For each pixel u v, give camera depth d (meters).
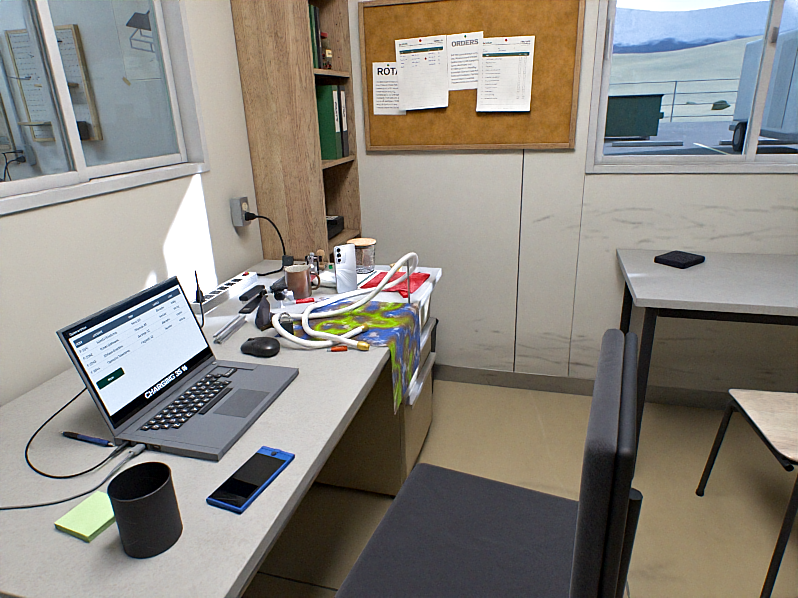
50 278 1.270
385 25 2.159
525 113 2.129
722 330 2.225
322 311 1.612
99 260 1.407
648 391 2.399
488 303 2.470
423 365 1.974
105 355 1.013
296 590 1.544
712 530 1.700
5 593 0.700
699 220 2.105
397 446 1.782
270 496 0.854
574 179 2.179
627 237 2.201
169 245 1.666
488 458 2.081
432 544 1.099
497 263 2.392
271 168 2.070
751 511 1.771
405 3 2.106
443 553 1.077
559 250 2.295
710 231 2.108
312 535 1.739
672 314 1.693
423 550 1.086
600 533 0.719
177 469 0.927
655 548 1.641
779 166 1.961
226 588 0.693
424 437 2.072
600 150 2.136
